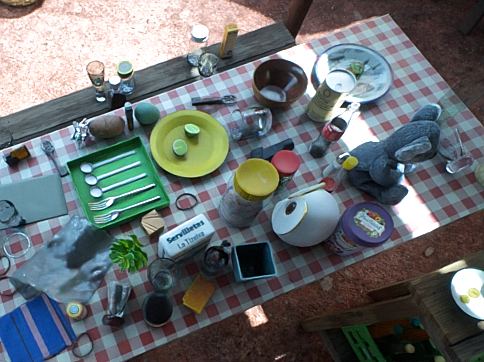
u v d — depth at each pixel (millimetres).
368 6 2025
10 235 845
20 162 908
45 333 771
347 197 858
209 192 870
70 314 728
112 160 895
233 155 900
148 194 867
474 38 1942
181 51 1957
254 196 683
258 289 794
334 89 827
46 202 866
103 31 2013
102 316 783
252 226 840
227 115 937
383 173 788
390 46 995
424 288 789
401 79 960
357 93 945
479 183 861
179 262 782
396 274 1554
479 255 809
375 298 1498
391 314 944
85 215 858
